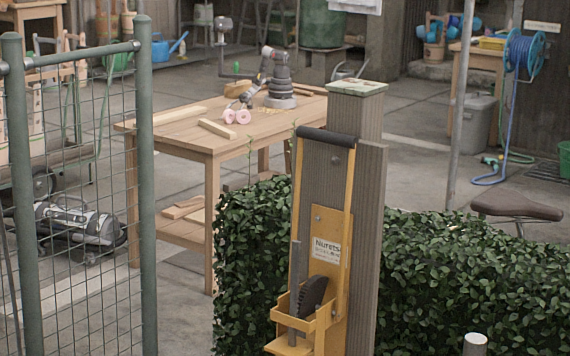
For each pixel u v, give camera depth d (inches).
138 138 92.57
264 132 158.02
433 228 89.65
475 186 223.89
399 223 90.00
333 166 70.25
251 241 96.35
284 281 92.92
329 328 74.71
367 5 176.86
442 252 81.44
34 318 84.64
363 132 69.10
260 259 96.26
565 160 230.30
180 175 225.18
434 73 350.28
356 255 71.22
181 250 178.46
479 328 82.03
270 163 237.49
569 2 233.87
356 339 73.53
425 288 84.44
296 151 72.07
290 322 69.48
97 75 339.49
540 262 81.53
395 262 84.69
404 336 87.42
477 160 246.16
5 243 76.45
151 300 98.97
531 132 249.75
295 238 71.76
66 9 322.85
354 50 408.59
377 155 67.50
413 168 237.08
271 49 166.06
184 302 156.05
